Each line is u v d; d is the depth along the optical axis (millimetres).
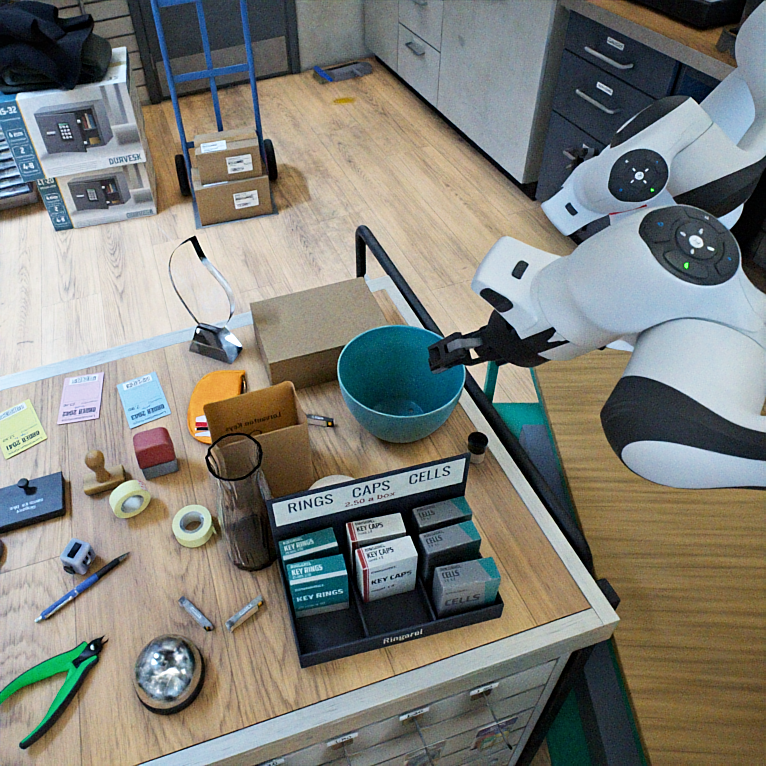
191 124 3745
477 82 2892
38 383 1172
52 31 2584
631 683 880
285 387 919
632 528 1039
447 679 749
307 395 1085
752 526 1021
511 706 1023
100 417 1097
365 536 791
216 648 801
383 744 967
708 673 879
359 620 803
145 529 932
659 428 477
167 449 957
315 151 3361
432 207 2880
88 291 2694
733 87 1088
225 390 1094
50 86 2623
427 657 769
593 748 1209
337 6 3937
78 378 1167
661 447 480
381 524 800
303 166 3261
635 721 856
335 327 1084
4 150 2925
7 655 822
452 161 3147
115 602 858
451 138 3312
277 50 4008
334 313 1109
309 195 3058
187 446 1033
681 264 468
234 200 2885
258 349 1177
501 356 672
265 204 2930
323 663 776
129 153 2816
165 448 954
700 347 497
